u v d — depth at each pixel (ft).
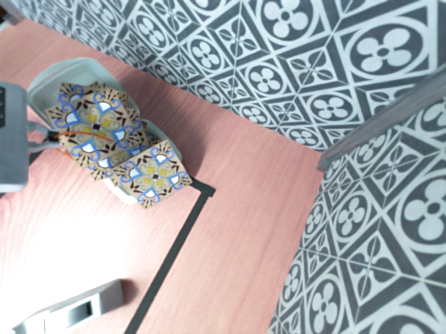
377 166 1.192
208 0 1.197
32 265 1.638
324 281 1.150
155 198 1.780
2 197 1.813
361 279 0.904
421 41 0.888
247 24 1.210
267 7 1.072
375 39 0.964
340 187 1.504
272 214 1.813
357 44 1.019
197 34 1.462
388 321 0.703
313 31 1.066
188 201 1.836
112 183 1.758
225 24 1.282
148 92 2.223
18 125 1.134
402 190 0.924
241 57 1.451
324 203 1.633
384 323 0.713
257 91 1.684
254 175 1.931
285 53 1.256
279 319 1.431
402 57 0.975
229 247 1.714
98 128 1.527
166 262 1.665
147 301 1.571
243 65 1.508
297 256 1.640
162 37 1.669
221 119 2.128
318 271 1.255
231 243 1.725
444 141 0.835
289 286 1.525
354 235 1.093
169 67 1.998
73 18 2.063
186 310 1.557
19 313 1.529
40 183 1.862
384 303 0.748
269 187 1.895
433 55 0.910
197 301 1.579
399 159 1.041
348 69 1.153
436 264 0.645
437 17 0.800
